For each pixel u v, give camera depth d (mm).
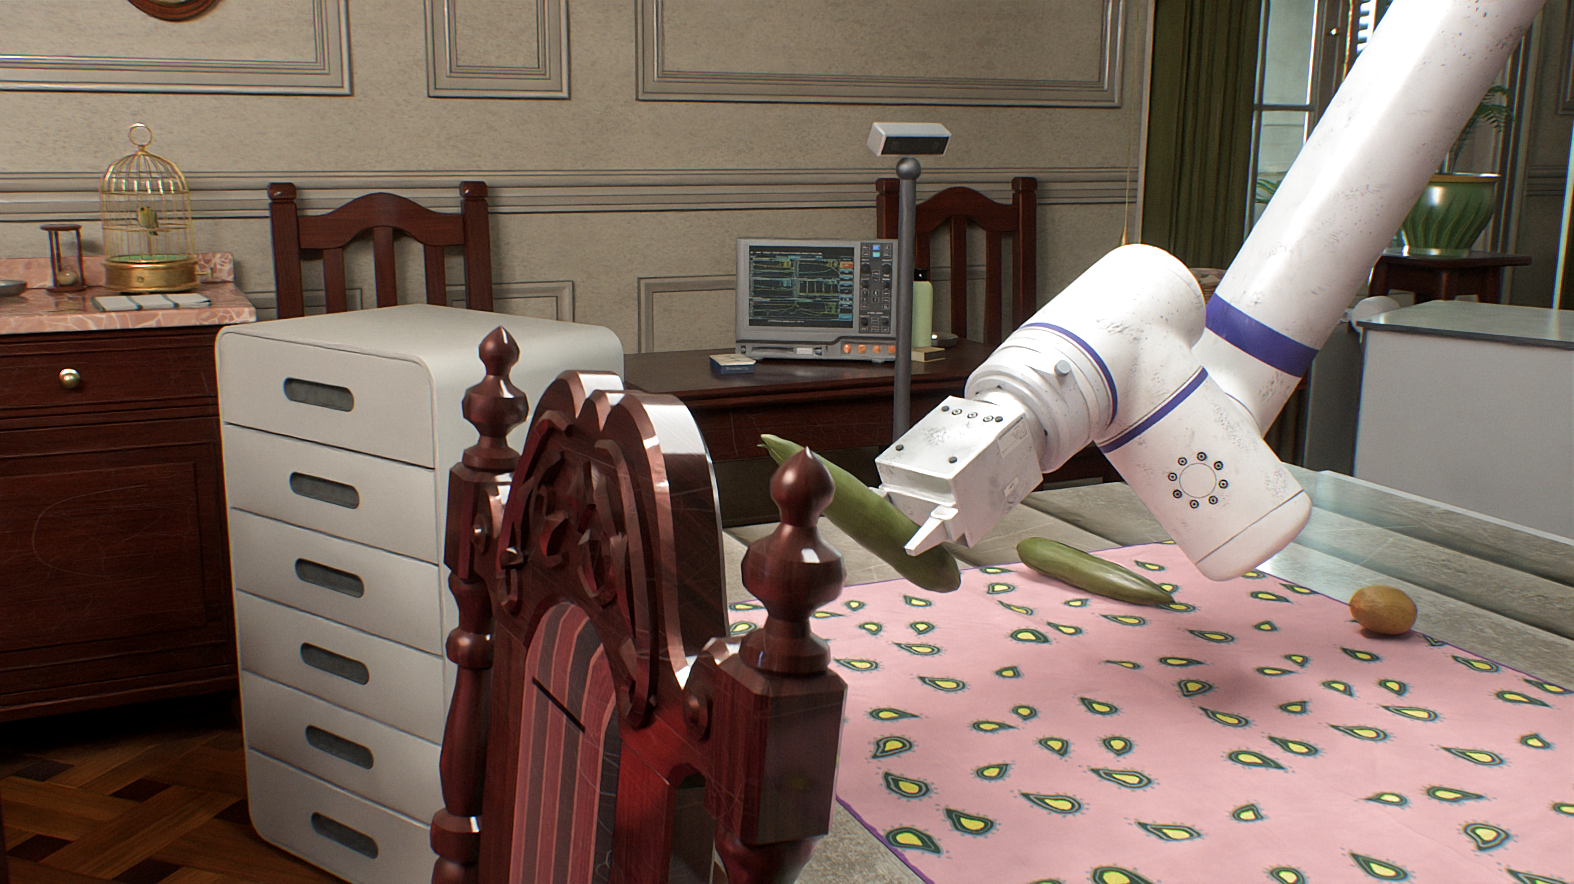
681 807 678
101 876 2349
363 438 2098
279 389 2202
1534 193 4610
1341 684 1194
